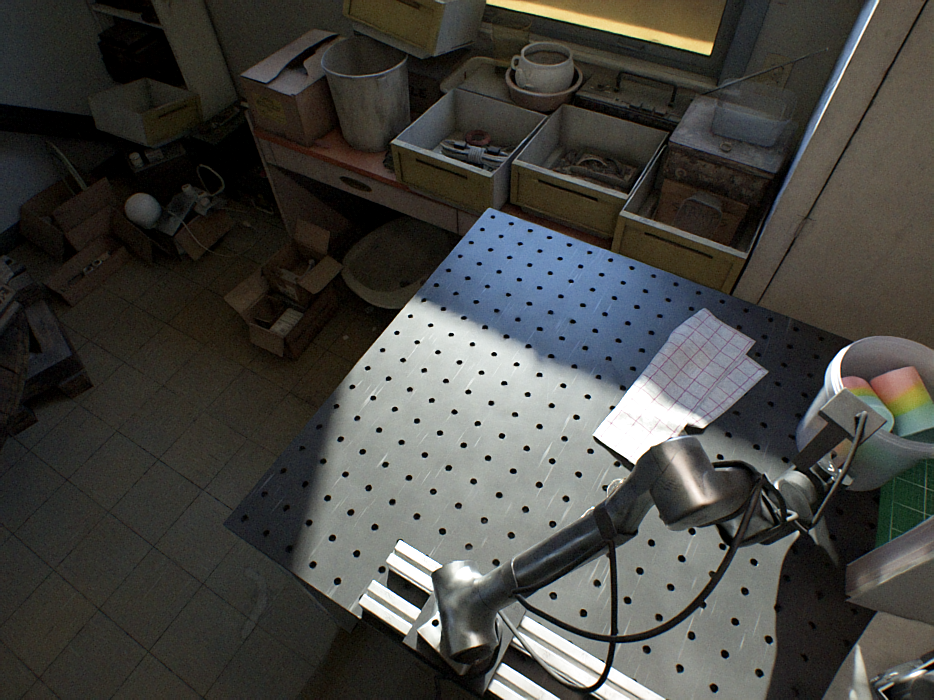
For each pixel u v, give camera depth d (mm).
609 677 791
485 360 1161
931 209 1022
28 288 2345
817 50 1459
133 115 2413
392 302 2180
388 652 1654
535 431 1064
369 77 1653
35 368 2081
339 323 2378
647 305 1228
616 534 575
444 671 839
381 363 1167
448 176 1601
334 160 1861
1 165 2541
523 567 659
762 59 1543
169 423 2131
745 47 1530
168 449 2067
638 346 1166
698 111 1451
